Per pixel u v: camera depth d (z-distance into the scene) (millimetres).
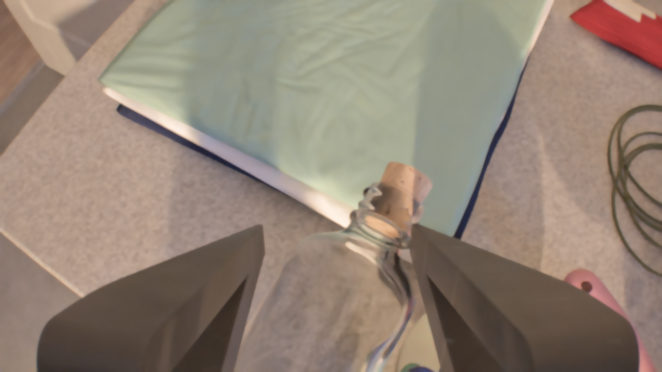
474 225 351
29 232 342
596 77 411
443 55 359
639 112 397
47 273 1228
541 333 72
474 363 108
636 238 347
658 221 349
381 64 353
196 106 336
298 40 362
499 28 371
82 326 72
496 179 366
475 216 354
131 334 72
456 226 303
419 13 377
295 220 351
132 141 376
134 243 341
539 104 396
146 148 373
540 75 409
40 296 1200
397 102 339
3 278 1215
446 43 364
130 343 70
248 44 360
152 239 343
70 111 388
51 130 380
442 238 126
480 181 350
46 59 1456
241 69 350
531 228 350
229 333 115
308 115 335
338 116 335
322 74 349
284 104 338
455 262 107
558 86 405
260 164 337
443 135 328
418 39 365
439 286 117
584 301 81
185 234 345
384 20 372
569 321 74
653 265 338
